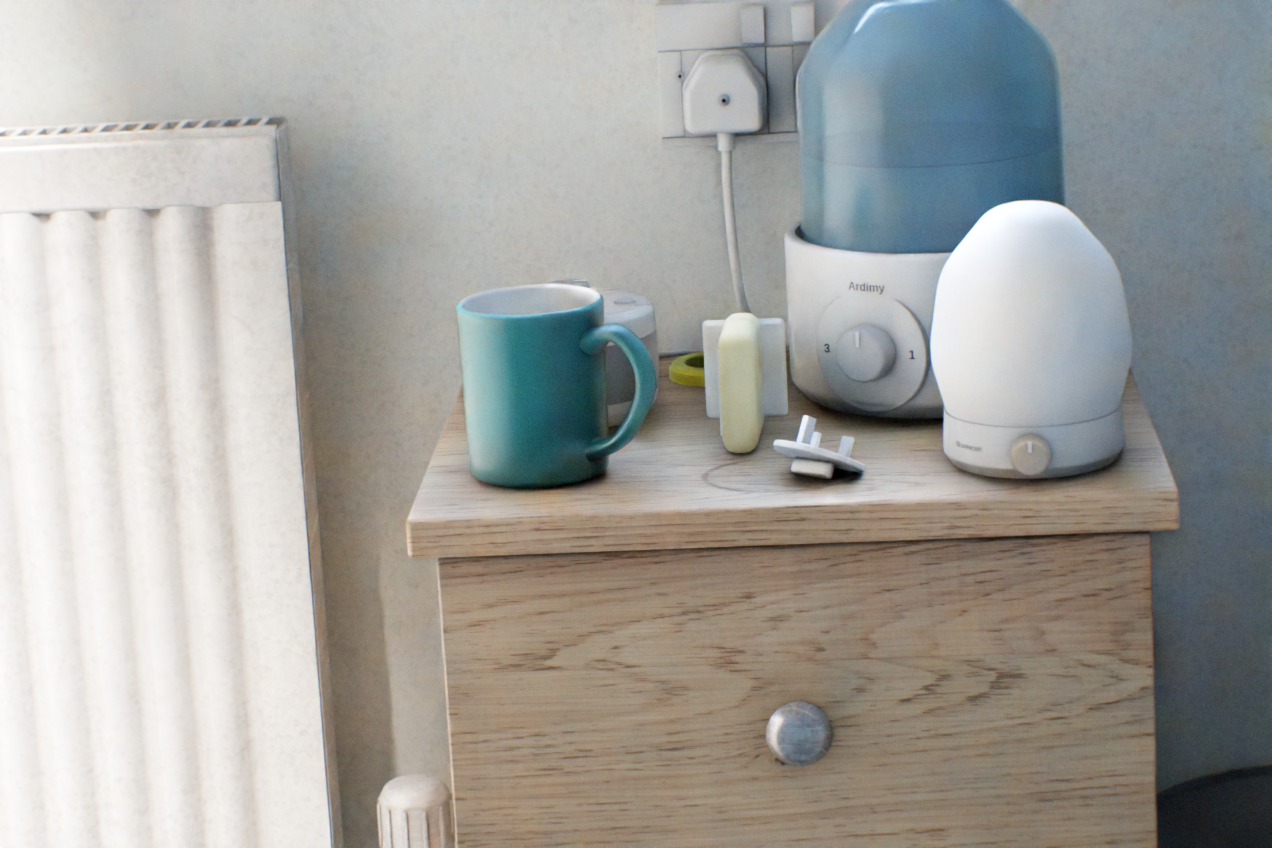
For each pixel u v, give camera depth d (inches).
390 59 86.08
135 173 84.07
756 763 74.67
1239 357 86.76
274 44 86.14
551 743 74.80
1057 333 72.44
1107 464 74.06
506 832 75.34
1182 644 88.60
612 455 77.44
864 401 78.73
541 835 75.31
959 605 73.60
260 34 86.10
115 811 88.04
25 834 88.31
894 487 73.64
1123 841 74.66
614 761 74.83
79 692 87.44
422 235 87.09
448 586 74.08
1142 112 85.43
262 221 84.21
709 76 83.23
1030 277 72.44
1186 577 88.18
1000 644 73.76
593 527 73.11
